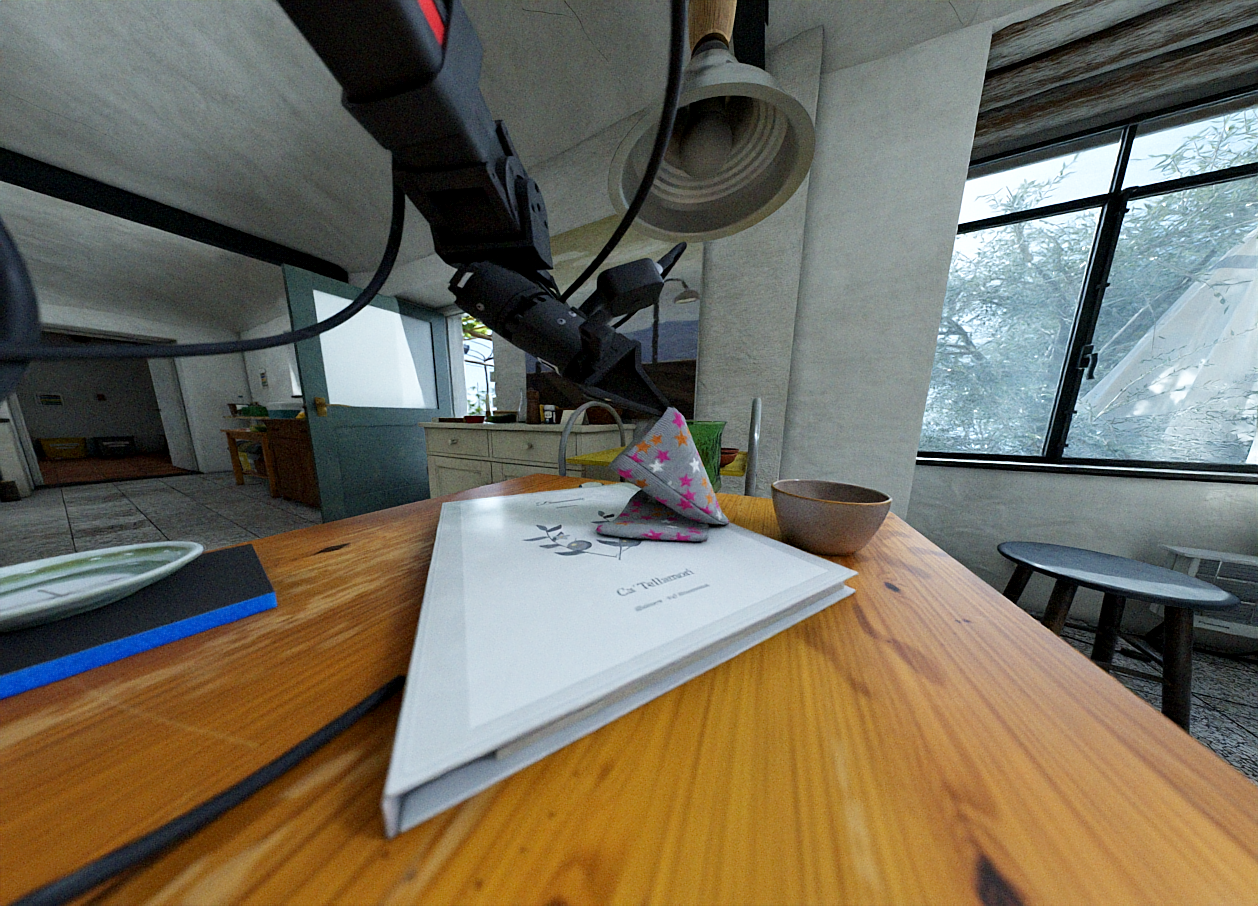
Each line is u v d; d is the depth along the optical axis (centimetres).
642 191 16.8
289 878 7.5
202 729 11.0
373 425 202.2
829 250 98.6
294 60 115.5
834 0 84.0
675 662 13.3
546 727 10.6
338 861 7.8
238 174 164.1
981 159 107.9
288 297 163.2
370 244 204.0
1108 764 10.1
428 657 12.6
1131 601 100.6
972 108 80.8
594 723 11.2
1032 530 108.9
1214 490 90.8
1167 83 85.3
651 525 26.0
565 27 98.4
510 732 9.6
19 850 7.9
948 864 7.8
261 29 107.1
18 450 264.7
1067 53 81.1
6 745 10.5
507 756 10.1
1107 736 11.0
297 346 167.2
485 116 16.4
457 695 10.9
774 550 23.1
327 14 11.6
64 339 479.2
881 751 10.5
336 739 10.7
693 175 36.1
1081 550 84.6
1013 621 17.3
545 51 104.6
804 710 11.9
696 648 13.2
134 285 290.6
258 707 11.9
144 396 543.7
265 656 14.4
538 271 24.5
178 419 366.5
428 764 8.7
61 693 12.4
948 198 84.9
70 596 14.5
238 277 282.3
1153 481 95.7
